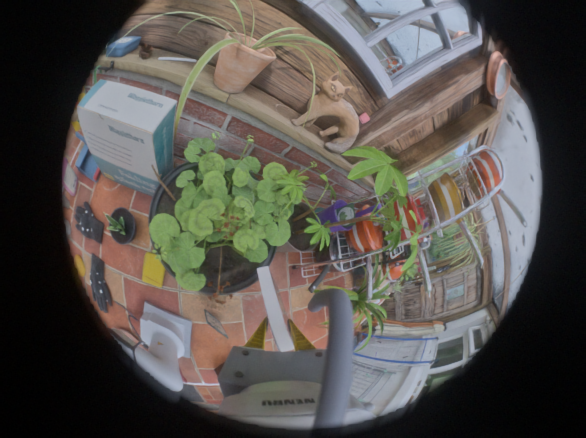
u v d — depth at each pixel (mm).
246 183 336
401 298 1511
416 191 1075
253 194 353
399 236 277
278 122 378
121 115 91
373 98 427
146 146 160
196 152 274
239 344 283
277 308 161
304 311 525
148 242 262
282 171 408
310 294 593
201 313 277
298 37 185
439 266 1240
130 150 149
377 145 509
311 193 815
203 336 227
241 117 359
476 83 151
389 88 345
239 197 262
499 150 324
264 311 423
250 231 283
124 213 192
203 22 146
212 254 305
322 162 578
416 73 273
